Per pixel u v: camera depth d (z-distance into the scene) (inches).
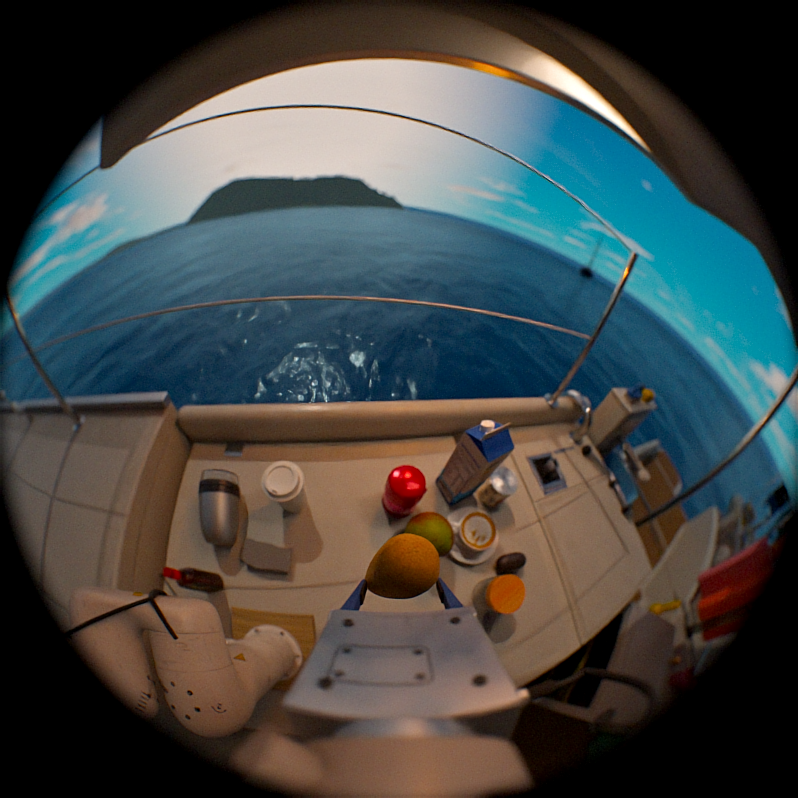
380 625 3.78
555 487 25.50
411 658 2.65
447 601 5.59
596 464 28.99
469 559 18.28
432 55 4.01
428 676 2.15
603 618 12.82
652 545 73.35
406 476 18.63
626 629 12.77
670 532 77.41
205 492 15.00
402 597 6.56
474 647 2.78
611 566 17.38
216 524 13.97
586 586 16.08
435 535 15.64
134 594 3.31
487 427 17.38
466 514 19.74
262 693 4.44
